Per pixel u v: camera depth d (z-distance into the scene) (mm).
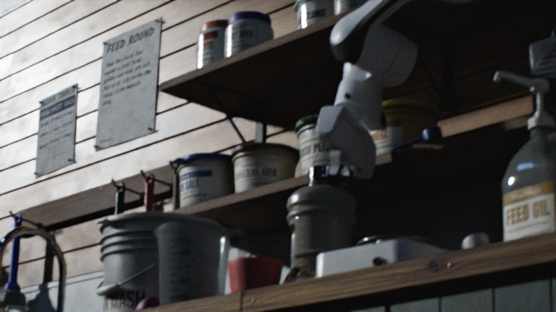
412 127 2527
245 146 2844
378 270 1897
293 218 2322
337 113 2306
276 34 3176
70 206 3695
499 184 2501
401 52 2311
